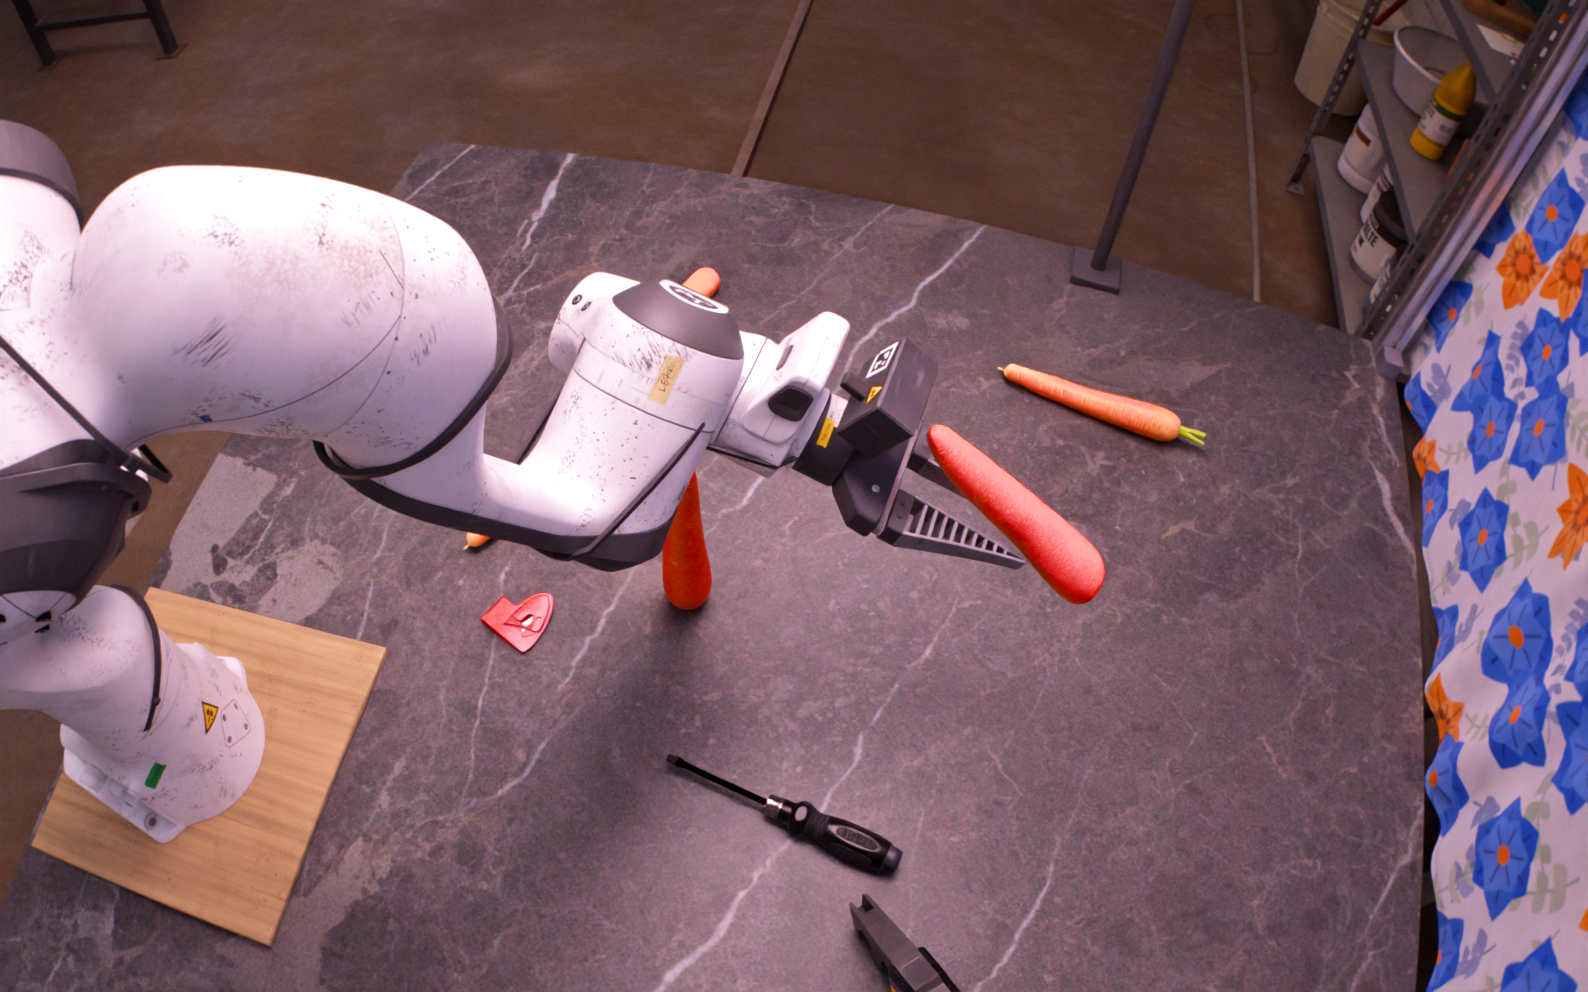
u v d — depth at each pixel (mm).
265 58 2743
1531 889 703
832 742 910
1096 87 2646
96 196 2485
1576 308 738
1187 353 1104
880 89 2592
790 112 2535
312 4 2883
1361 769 902
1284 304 2291
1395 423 1077
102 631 676
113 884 847
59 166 326
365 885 854
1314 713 925
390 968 826
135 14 2646
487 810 883
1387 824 880
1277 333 1126
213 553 987
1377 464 1050
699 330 575
